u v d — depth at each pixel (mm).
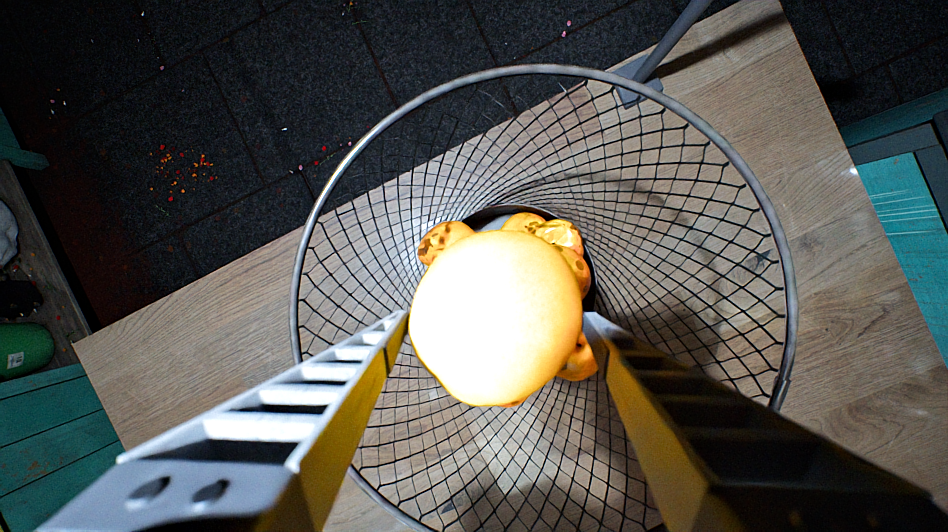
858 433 515
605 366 99
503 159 527
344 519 572
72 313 1327
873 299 505
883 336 506
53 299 1329
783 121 500
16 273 1333
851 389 513
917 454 512
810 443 62
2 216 1284
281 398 79
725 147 196
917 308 502
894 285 502
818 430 519
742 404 72
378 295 550
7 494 973
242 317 565
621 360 90
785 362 201
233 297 565
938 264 555
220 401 575
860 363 510
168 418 582
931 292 581
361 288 551
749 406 72
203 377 575
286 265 556
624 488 541
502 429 548
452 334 100
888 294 503
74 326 1329
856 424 515
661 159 513
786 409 520
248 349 567
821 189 502
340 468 74
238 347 568
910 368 506
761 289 514
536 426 544
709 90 505
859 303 506
